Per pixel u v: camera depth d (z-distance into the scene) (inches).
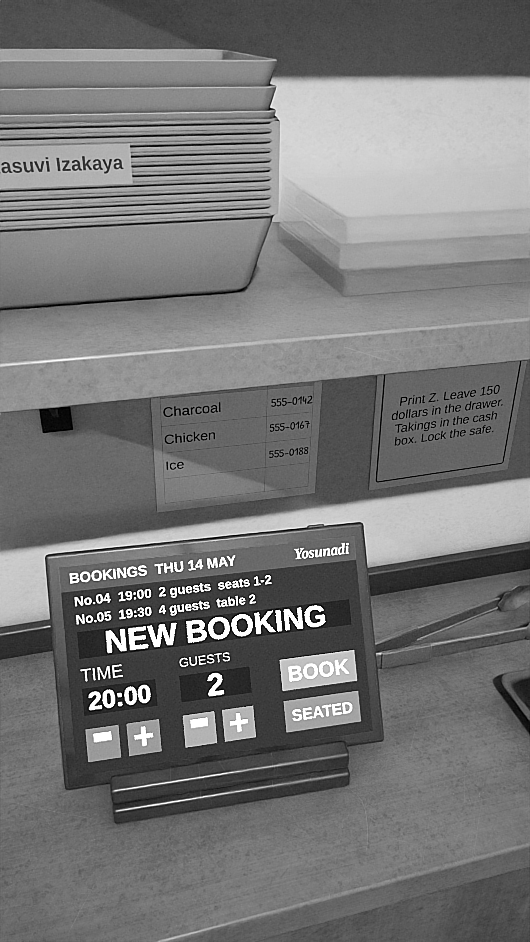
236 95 14.66
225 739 23.21
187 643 23.15
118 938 19.68
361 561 24.22
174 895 20.66
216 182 15.29
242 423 26.29
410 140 23.05
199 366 14.56
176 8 19.78
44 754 24.51
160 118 14.48
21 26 19.10
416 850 21.86
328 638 23.91
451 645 28.14
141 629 22.94
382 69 21.84
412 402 27.70
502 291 17.49
